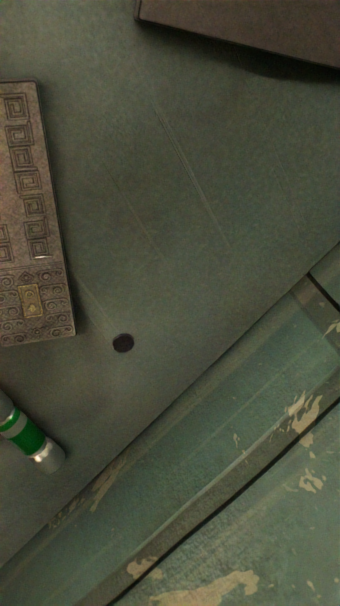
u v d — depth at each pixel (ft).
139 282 0.683
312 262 0.742
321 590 0.484
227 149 0.626
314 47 0.561
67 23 0.518
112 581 0.684
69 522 0.828
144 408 0.792
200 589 0.579
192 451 0.717
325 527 0.516
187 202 0.646
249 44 0.541
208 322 0.745
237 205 0.666
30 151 0.537
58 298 0.627
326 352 0.646
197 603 0.572
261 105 0.611
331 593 0.476
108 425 0.790
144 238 0.654
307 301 0.725
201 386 0.785
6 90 0.504
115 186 0.612
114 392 0.762
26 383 0.713
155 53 0.553
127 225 0.640
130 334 0.719
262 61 0.586
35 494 0.819
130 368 0.748
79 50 0.533
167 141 0.602
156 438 0.791
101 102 0.563
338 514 0.514
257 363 0.725
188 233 0.667
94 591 0.698
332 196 0.697
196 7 0.511
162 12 0.505
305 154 0.657
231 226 0.679
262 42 0.544
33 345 0.687
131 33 0.538
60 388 0.733
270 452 0.619
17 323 0.628
